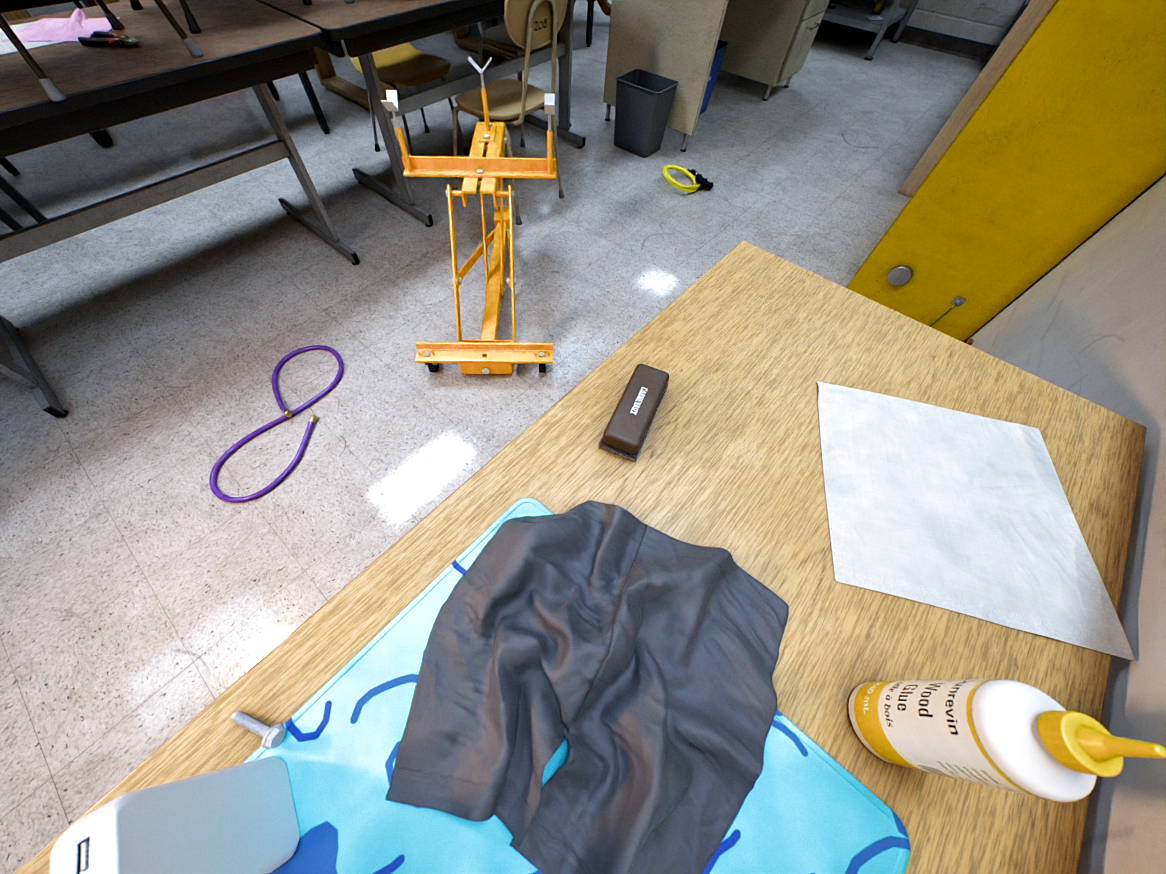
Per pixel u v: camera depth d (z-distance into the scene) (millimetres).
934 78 3168
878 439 506
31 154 2282
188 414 1391
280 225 1976
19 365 1408
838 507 457
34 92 984
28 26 1219
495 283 1649
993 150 1182
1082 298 963
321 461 1307
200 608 1072
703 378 554
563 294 1754
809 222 2083
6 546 1146
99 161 2257
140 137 2411
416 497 1249
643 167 2345
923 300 1522
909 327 615
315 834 308
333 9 1372
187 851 224
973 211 1287
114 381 1459
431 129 2541
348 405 1425
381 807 317
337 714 348
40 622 1047
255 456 1312
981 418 527
